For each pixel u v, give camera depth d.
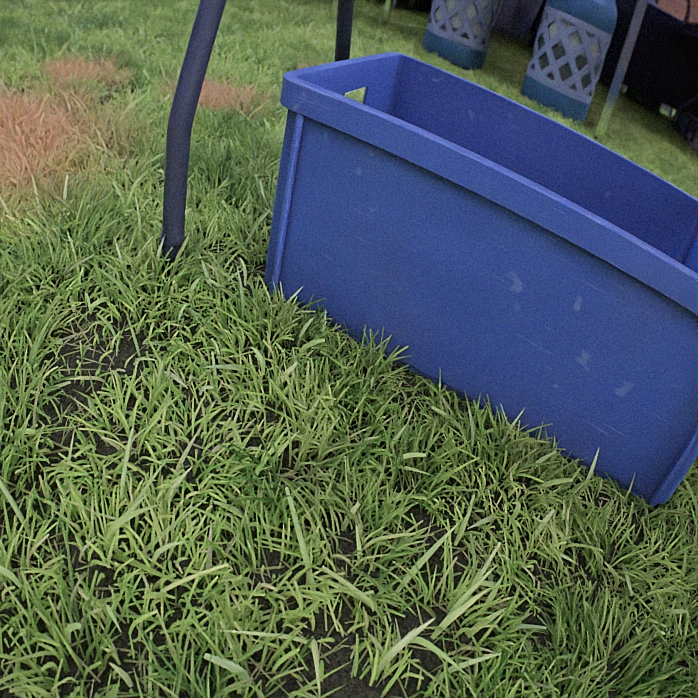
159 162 0.711
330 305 0.537
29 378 0.392
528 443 0.451
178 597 0.307
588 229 0.394
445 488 0.433
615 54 3.855
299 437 0.408
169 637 0.269
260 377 0.473
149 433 0.375
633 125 2.588
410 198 0.457
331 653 0.308
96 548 0.298
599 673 0.305
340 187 0.481
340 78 0.555
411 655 0.319
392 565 0.367
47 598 0.261
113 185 0.634
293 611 0.305
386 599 0.338
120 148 0.718
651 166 1.803
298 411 0.450
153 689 0.261
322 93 0.442
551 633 0.339
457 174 0.423
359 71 0.596
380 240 0.485
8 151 0.649
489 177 0.412
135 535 0.308
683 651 0.357
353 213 0.486
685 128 3.256
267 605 0.321
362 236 0.491
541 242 0.424
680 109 3.495
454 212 0.446
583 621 0.347
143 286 0.522
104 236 0.517
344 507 0.371
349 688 0.294
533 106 1.813
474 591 0.363
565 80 1.893
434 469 0.446
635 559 0.402
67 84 0.849
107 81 0.978
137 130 0.759
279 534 0.362
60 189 0.593
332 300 0.533
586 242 0.399
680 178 1.848
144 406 0.399
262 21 1.694
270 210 0.673
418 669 0.313
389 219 0.473
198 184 0.690
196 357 0.460
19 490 0.301
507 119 0.688
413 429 0.475
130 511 0.316
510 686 0.316
